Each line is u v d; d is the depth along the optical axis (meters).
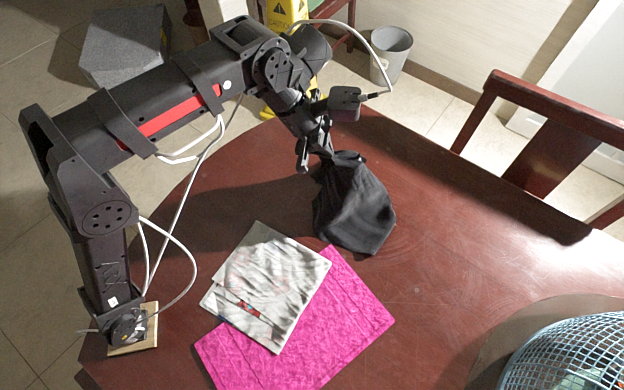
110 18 2.108
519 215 0.753
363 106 0.914
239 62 0.363
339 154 0.608
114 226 0.362
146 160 1.741
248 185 0.783
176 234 0.719
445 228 0.735
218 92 0.369
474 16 1.630
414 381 0.587
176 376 0.586
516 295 0.664
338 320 0.632
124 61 1.909
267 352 0.603
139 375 0.586
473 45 1.732
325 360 0.598
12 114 1.887
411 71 2.067
